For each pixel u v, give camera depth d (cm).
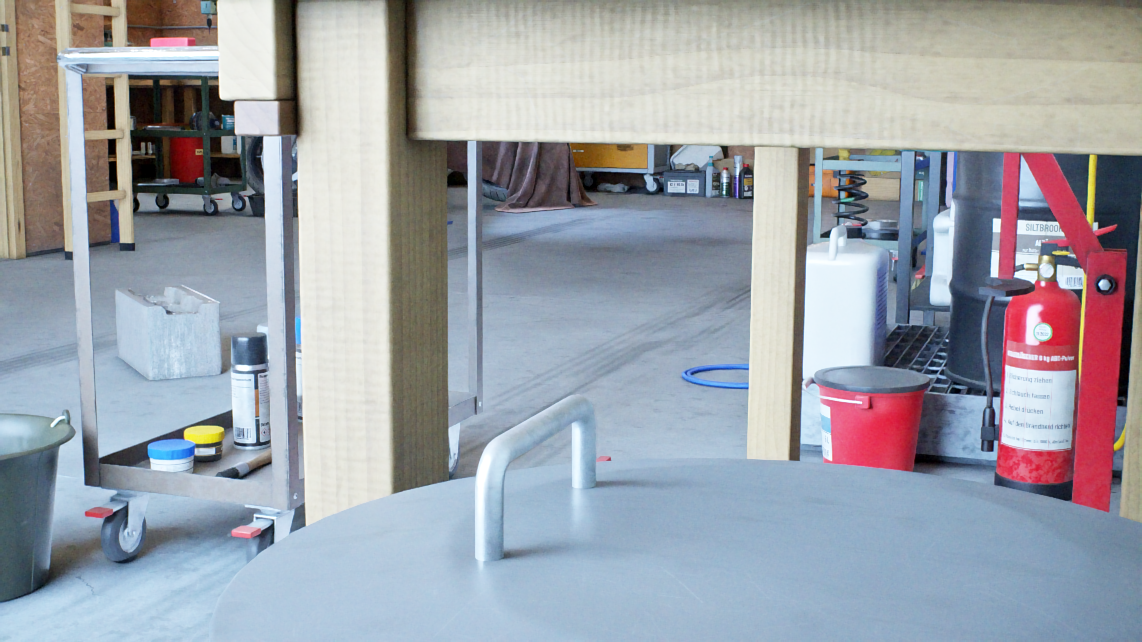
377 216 82.0
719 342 446.2
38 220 663.9
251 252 681.8
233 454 252.9
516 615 45.6
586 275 604.5
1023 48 70.9
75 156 224.7
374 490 84.7
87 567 233.0
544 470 67.5
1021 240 293.1
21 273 601.1
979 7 71.3
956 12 71.7
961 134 72.5
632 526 54.3
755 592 47.3
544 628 44.6
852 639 43.5
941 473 294.3
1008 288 225.8
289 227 215.6
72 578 227.6
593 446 59.9
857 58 73.7
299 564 54.1
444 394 90.2
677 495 58.7
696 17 76.2
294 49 82.9
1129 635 45.1
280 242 214.4
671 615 45.4
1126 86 69.5
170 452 235.0
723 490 59.5
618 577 48.8
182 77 864.3
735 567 49.5
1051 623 45.0
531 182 931.4
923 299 418.6
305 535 58.7
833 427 284.4
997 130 71.9
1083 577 49.3
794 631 44.1
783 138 75.6
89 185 696.6
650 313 503.1
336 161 82.4
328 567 52.9
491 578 48.9
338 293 83.6
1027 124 71.3
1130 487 183.1
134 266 626.4
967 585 48.2
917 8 72.3
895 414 279.4
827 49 74.1
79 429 327.2
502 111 80.7
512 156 937.5
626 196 1051.7
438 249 88.1
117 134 672.9
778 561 50.1
